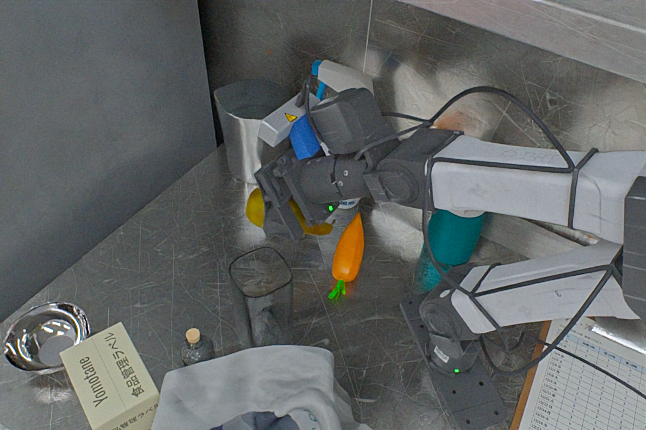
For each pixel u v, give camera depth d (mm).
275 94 910
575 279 477
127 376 603
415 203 544
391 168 537
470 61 716
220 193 908
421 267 828
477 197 497
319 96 783
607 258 458
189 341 615
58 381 671
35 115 685
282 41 873
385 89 821
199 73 928
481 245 865
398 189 539
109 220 891
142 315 741
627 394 702
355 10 763
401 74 788
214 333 729
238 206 891
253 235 850
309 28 827
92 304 748
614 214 408
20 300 798
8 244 735
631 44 322
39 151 714
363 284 799
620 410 686
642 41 318
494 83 717
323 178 623
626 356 740
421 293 795
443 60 737
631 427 672
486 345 742
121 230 841
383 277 810
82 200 819
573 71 651
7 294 772
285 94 888
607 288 451
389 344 734
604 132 678
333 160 620
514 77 697
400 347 732
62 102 712
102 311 742
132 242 826
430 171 502
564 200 439
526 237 828
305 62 875
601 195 408
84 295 757
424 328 743
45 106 692
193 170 942
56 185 763
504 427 666
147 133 880
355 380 696
